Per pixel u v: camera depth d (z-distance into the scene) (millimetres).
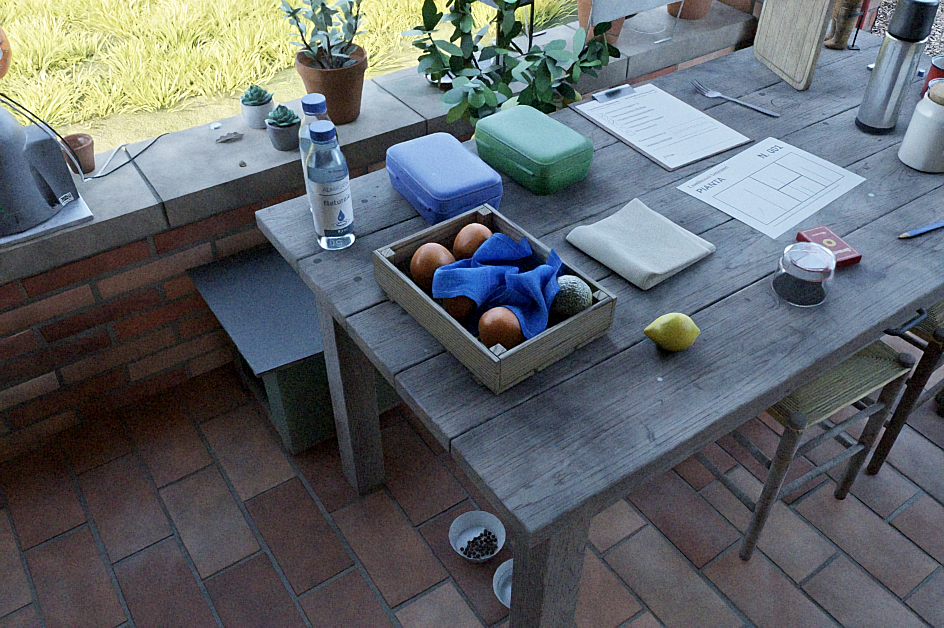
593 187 1494
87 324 1902
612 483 990
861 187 1498
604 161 1564
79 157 1861
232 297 1865
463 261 1228
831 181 1511
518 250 1235
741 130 1659
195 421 2056
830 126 1674
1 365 1837
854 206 1450
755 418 2074
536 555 1125
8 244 1680
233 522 1828
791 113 1716
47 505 1859
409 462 1957
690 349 1168
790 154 1584
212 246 1982
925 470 1946
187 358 2123
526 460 1015
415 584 1713
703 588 1710
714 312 1230
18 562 1749
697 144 1608
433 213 1358
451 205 1345
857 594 1700
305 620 1655
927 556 1774
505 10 1972
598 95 1752
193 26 3807
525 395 1099
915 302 1259
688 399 1094
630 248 1333
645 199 1464
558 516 954
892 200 1465
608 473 1000
